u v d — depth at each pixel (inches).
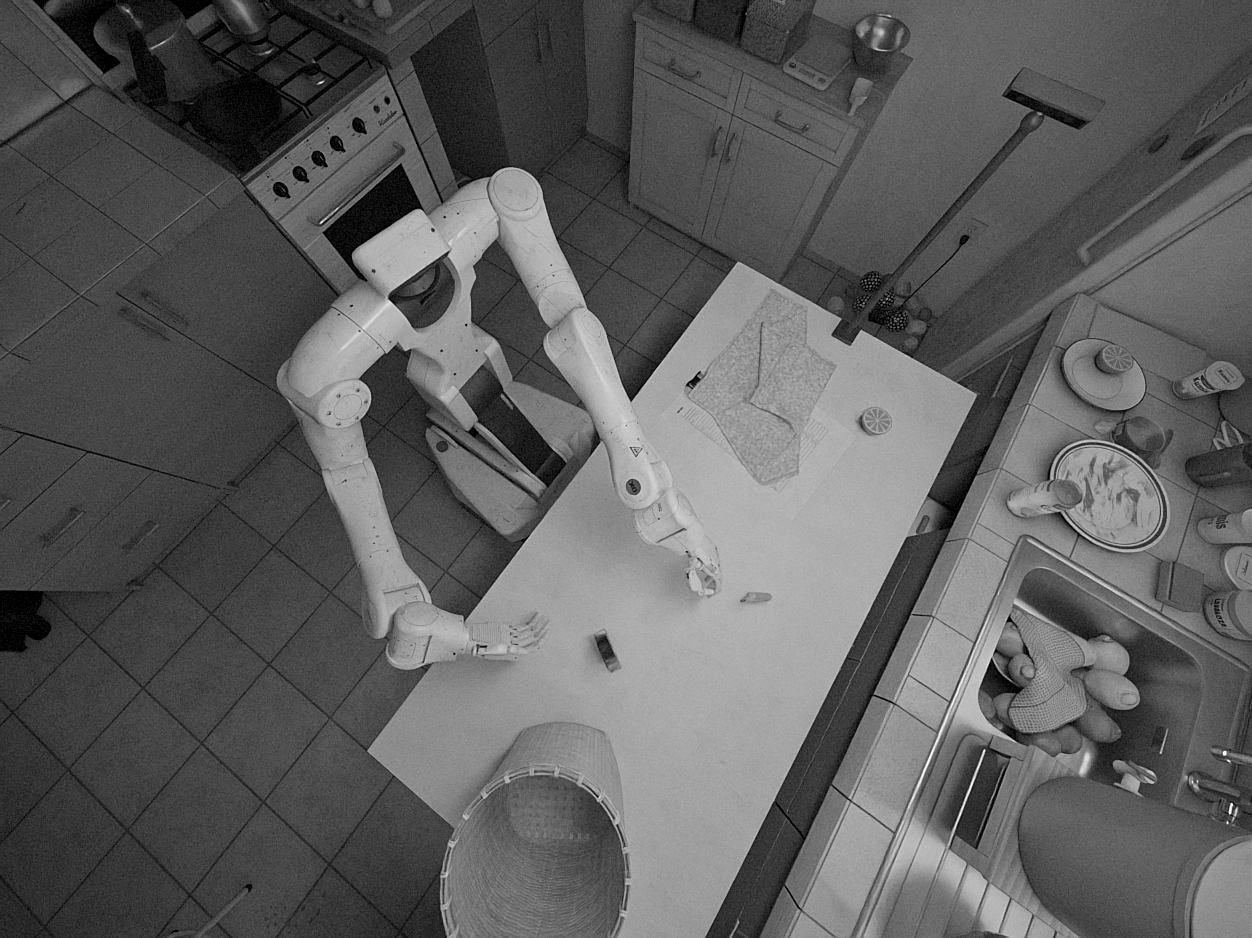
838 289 87.27
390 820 60.61
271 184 51.84
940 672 34.38
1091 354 42.57
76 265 43.88
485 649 29.95
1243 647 35.30
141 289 47.80
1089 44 49.23
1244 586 36.41
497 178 29.18
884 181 72.13
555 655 37.73
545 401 62.87
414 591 31.95
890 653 39.68
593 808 34.21
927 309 83.34
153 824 60.00
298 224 56.80
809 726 36.49
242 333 59.25
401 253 24.44
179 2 53.03
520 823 33.94
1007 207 65.41
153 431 56.80
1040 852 26.34
